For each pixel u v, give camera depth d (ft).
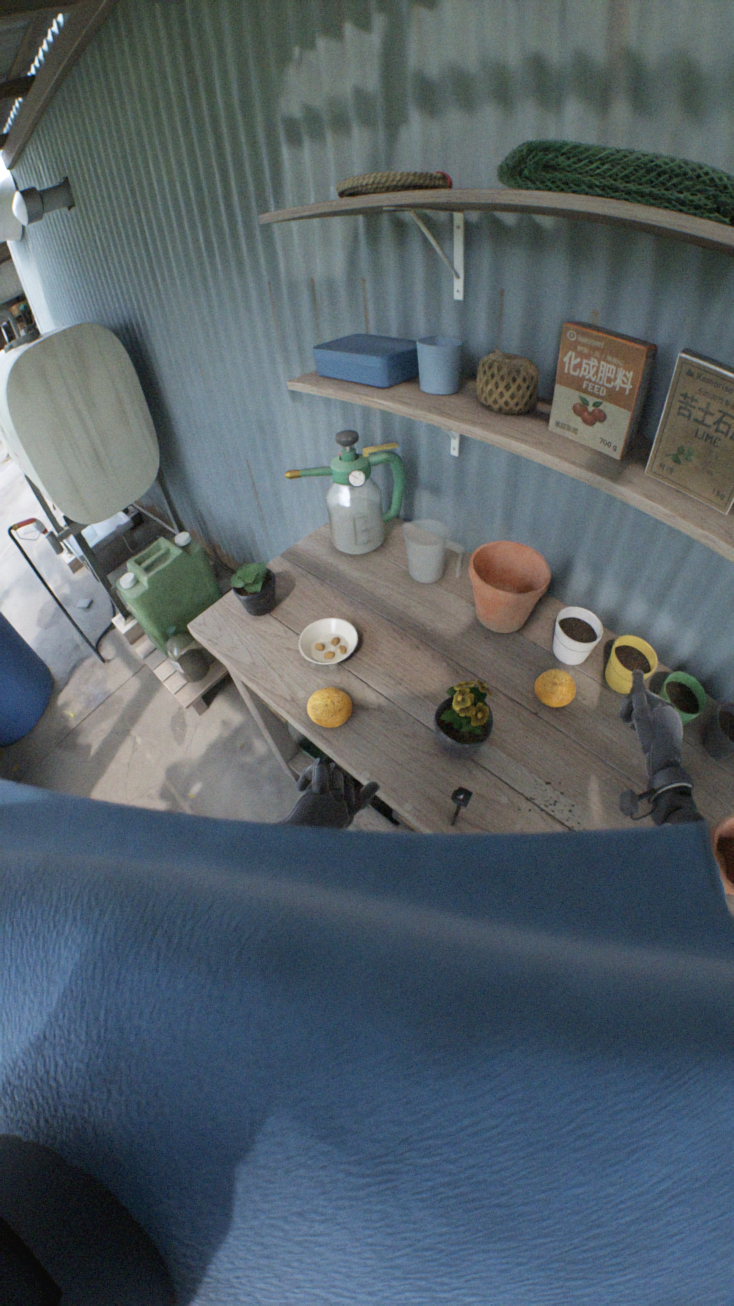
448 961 0.174
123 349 3.861
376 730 2.516
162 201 2.300
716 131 0.547
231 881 0.251
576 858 0.401
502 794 2.257
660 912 0.353
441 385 1.982
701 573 2.112
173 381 4.405
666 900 0.361
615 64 0.522
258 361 3.328
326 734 2.521
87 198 2.611
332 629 2.896
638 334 1.456
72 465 4.267
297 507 4.581
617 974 0.171
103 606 7.155
